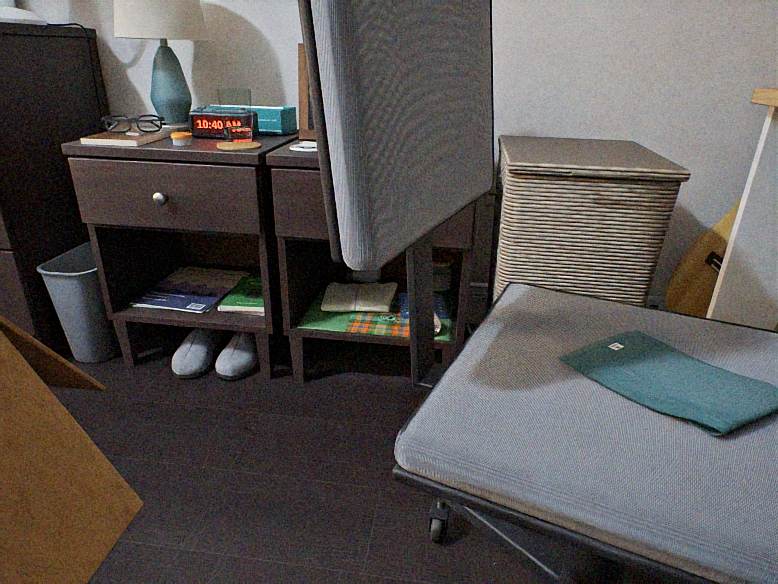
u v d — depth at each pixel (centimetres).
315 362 145.8
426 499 101.9
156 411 124.4
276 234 117.8
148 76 153.0
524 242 105.7
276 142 125.0
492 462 47.5
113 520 28.0
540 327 70.1
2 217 123.4
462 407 54.5
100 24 149.0
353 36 41.0
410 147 50.4
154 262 151.7
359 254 47.1
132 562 87.8
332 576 86.4
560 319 72.4
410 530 95.1
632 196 99.1
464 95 62.1
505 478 46.3
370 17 42.5
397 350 152.8
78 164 117.4
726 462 47.2
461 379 59.3
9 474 24.1
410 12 47.8
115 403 126.8
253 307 134.7
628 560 43.7
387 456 112.5
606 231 102.5
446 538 93.8
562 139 127.2
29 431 25.7
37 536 24.2
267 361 134.9
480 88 67.5
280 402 128.8
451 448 49.1
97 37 150.5
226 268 164.7
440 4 53.6
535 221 103.6
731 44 130.6
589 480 45.6
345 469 108.7
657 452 48.2
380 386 136.0
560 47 135.9
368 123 44.0
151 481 104.3
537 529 46.6
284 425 120.9
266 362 135.1
